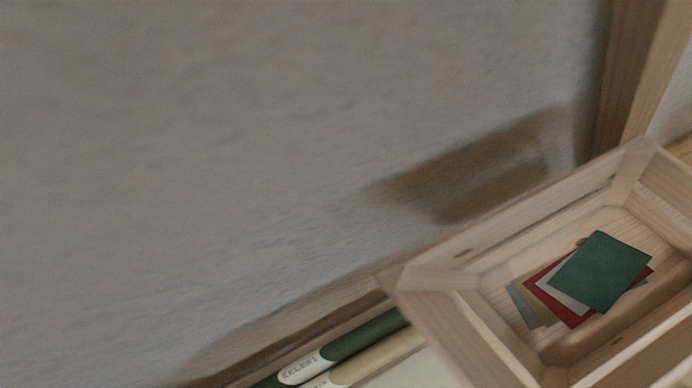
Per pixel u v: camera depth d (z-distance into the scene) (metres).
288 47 0.150
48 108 0.124
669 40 0.224
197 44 0.132
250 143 0.182
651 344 0.263
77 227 0.170
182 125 0.155
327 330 0.568
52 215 0.158
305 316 0.456
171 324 0.294
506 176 0.412
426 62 0.198
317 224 0.283
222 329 0.356
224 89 0.151
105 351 0.276
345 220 0.301
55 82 0.119
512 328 0.374
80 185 0.153
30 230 0.159
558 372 0.334
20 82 0.114
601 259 0.403
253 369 0.536
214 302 0.301
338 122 0.202
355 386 0.358
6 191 0.140
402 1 0.160
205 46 0.134
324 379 0.321
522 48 0.232
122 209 0.175
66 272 0.190
